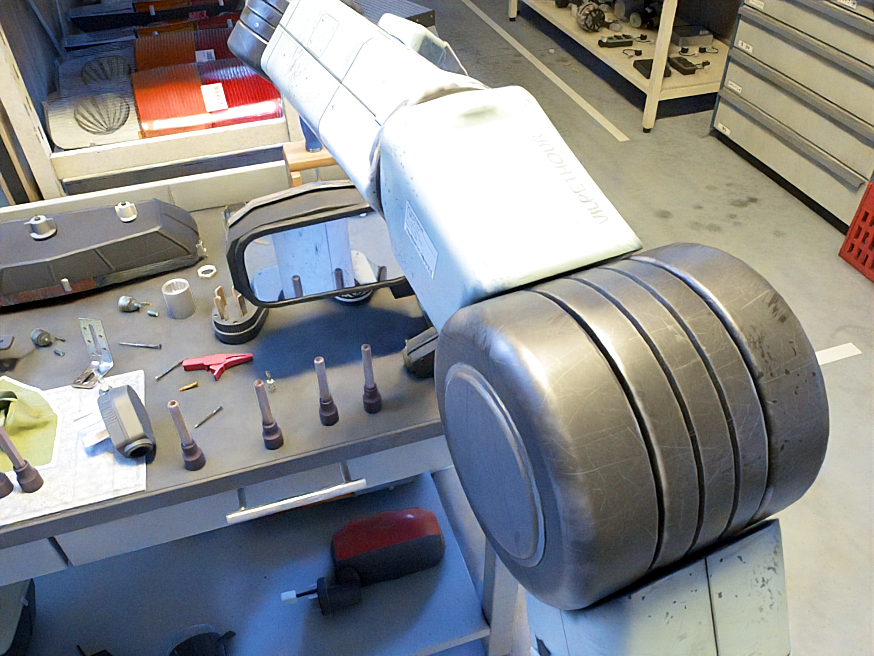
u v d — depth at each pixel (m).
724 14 3.572
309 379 0.907
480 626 1.346
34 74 1.323
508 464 0.204
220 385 0.900
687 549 0.209
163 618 1.362
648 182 2.931
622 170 3.008
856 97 2.389
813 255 2.538
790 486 0.214
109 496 0.770
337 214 0.769
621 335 0.199
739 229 2.666
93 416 0.796
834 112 2.460
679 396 0.194
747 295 0.212
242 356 0.924
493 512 0.229
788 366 0.204
